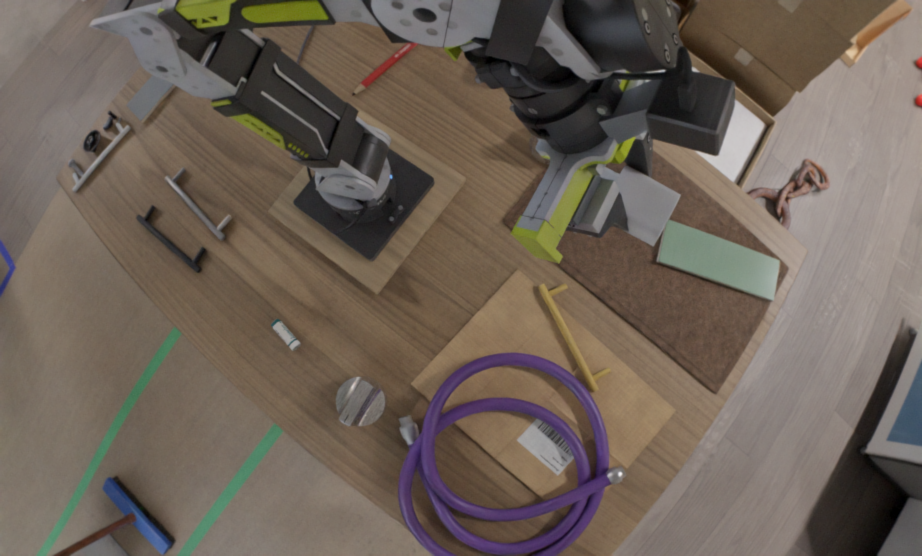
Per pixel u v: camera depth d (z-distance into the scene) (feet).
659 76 0.803
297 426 2.158
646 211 1.239
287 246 2.297
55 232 4.934
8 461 4.444
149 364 4.650
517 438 2.126
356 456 2.133
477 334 2.204
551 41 0.730
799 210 4.814
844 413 4.415
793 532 4.209
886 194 4.841
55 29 5.552
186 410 4.571
